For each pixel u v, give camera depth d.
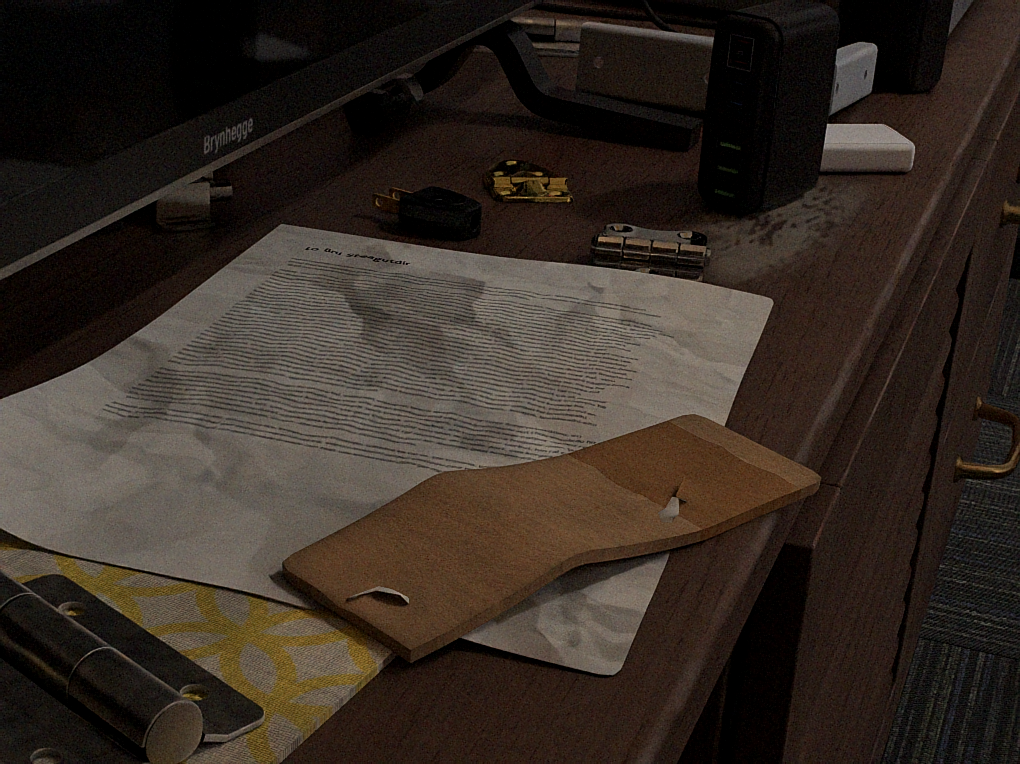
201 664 0.452
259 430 0.578
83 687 0.416
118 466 0.547
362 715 0.441
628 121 0.932
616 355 0.657
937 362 1.051
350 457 0.564
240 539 0.511
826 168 0.903
